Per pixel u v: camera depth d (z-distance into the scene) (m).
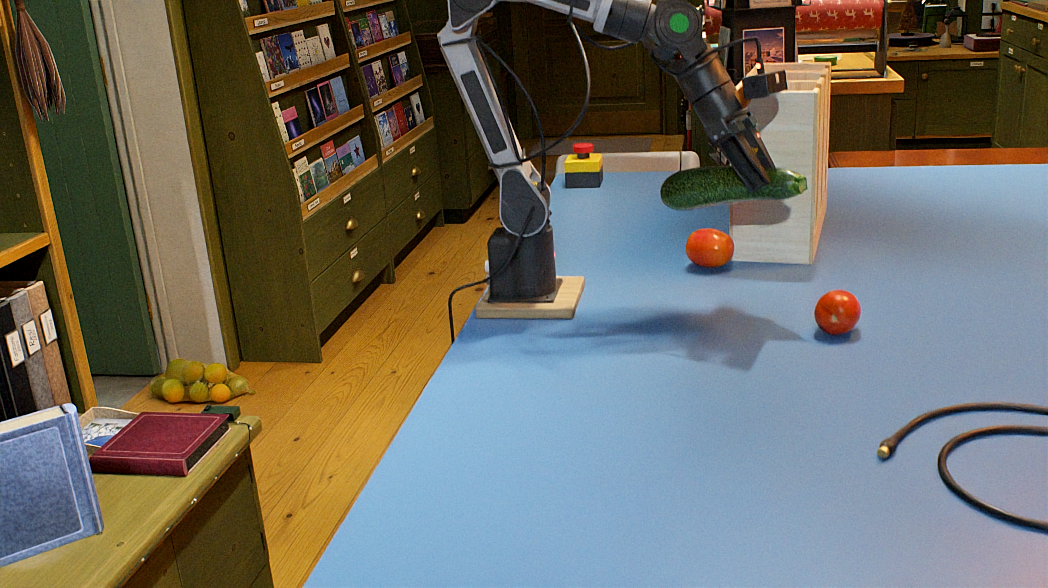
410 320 3.873
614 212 1.800
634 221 1.737
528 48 7.008
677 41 1.218
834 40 3.507
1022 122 4.947
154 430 2.021
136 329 3.442
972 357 1.125
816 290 1.360
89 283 3.412
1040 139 4.675
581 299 1.385
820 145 1.490
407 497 0.918
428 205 4.831
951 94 5.897
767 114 1.413
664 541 0.826
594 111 7.065
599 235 1.670
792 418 1.016
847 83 2.868
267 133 3.272
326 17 3.919
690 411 1.045
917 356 1.137
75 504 1.695
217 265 3.380
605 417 1.045
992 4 6.319
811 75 1.569
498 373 1.167
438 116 4.963
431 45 4.849
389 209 4.258
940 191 1.799
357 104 4.061
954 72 5.853
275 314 3.496
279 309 3.486
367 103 4.083
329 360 3.547
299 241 3.384
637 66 6.920
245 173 3.334
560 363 1.183
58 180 3.298
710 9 2.915
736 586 0.764
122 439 1.991
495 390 1.124
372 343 3.674
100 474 1.932
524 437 1.014
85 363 2.176
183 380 3.373
